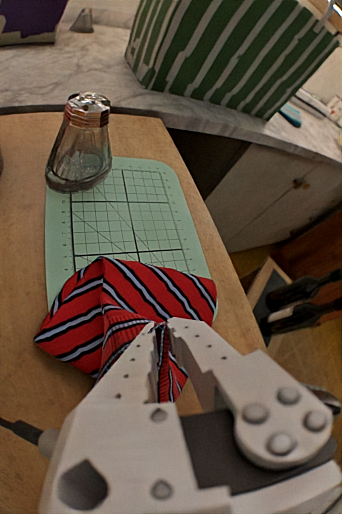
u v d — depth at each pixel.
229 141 0.521
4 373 0.109
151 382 0.075
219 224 0.860
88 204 0.184
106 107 0.138
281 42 0.263
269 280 0.815
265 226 1.094
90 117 0.134
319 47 0.267
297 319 0.565
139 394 0.063
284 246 1.570
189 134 0.655
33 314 0.134
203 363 0.074
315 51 0.278
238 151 0.504
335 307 0.478
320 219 1.414
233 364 0.059
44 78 0.251
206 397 0.067
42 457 0.092
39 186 0.176
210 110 0.367
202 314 0.172
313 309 0.538
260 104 0.410
